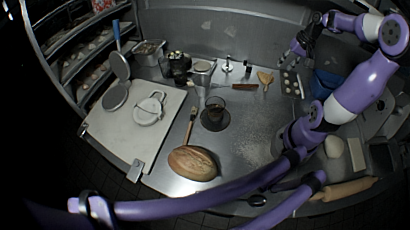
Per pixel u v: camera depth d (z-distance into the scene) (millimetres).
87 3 3097
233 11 565
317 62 622
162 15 639
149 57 612
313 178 104
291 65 450
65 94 303
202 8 583
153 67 665
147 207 63
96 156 881
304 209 243
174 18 642
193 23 645
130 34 845
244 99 552
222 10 571
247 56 712
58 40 244
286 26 549
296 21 571
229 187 93
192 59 725
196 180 279
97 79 550
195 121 465
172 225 625
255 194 290
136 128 394
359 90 139
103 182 719
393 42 70
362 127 424
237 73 667
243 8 598
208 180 292
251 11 599
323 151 382
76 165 699
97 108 419
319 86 519
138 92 510
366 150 347
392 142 327
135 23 770
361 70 136
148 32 733
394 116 330
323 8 480
